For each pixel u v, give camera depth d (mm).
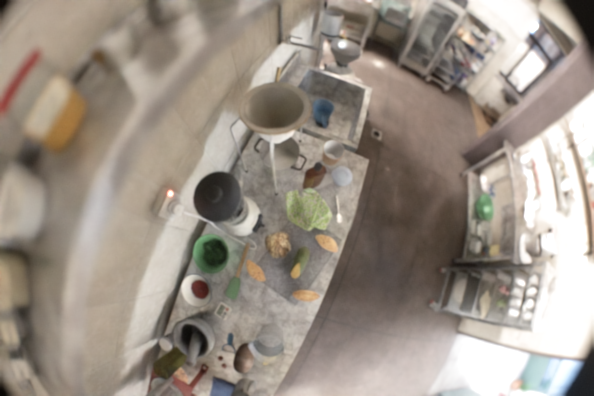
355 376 1268
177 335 622
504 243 892
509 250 812
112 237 362
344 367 1306
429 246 1610
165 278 673
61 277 82
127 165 132
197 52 149
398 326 1402
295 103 625
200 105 536
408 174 1820
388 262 1581
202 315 756
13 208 51
